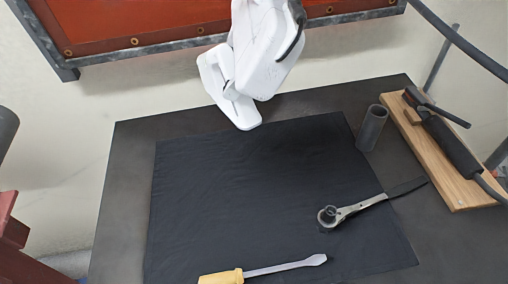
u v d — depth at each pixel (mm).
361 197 561
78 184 1058
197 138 692
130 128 736
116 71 741
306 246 513
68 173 1005
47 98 769
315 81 862
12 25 622
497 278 457
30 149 896
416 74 898
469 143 1239
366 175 590
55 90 755
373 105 569
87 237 1360
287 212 556
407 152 618
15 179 988
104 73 740
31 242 1319
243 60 289
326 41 765
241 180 610
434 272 470
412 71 886
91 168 1003
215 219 560
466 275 463
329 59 810
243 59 290
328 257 498
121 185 631
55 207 1144
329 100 735
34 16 563
